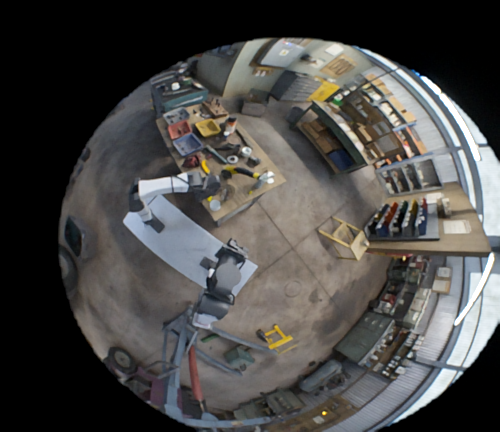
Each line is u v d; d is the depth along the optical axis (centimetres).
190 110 52.8
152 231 56.3
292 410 101.4
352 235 259.4
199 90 40.4
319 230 218.1
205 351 131.8
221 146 72.8
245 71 67.0
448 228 113.7
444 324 134.7
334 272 237.0
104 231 69.6
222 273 26.3
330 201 231.8
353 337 246.8
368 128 144.0
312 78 112.2
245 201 83.6
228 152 75.7
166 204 60.0
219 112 62.3
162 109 36.5
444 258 279.5
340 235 210.2
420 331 178.3
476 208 69.1
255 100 125.3
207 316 28.0
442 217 136.7
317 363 235.4
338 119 133.3
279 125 184.5
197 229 70.2
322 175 225.0
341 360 240.8
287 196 193.4
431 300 224.3
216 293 28.1
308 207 209.9
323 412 88.8
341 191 246.6
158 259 116.9
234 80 85.1
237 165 79.6
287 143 192.5
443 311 166.1
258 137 168.9
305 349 214.6
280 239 189.1
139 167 90.6
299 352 208.2
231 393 131.5
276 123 181.6
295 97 177.2
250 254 170.7
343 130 137.6
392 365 140.9
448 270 231.0
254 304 171.9
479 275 112.9
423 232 144.3
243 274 83.0
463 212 98.3
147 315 99.1
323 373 190.7
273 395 156.9
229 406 114.3
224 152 74.4
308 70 91.1
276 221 186.2
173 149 56.4
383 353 192.2
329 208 230.3
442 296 201.5
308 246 210.0
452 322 117.5
